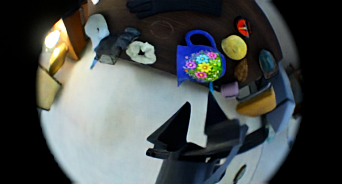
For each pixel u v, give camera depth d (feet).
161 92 1.543
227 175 1.193
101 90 1.242
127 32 0.693
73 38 0.616
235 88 1.041
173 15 0.583
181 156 0.248
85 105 1.042
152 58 1.065
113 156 0.932
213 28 0.601
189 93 1.685
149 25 0.705
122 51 1.072
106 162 0.816
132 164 0.985
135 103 1.363
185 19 0.600
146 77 1.555
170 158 0.222
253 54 0.616
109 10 0.459
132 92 1.404
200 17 0.544
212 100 0.330
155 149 0.382
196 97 1.699
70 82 0.971
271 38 0.263
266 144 1.846
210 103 0.321
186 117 0.468
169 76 1.685
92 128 0.971
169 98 1.547
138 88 1.454
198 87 1.788
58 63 0.461
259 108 1.041
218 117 0.221
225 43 0.666
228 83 1.156
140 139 1.197
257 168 1.282
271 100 0.708
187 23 0.633
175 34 0.769
